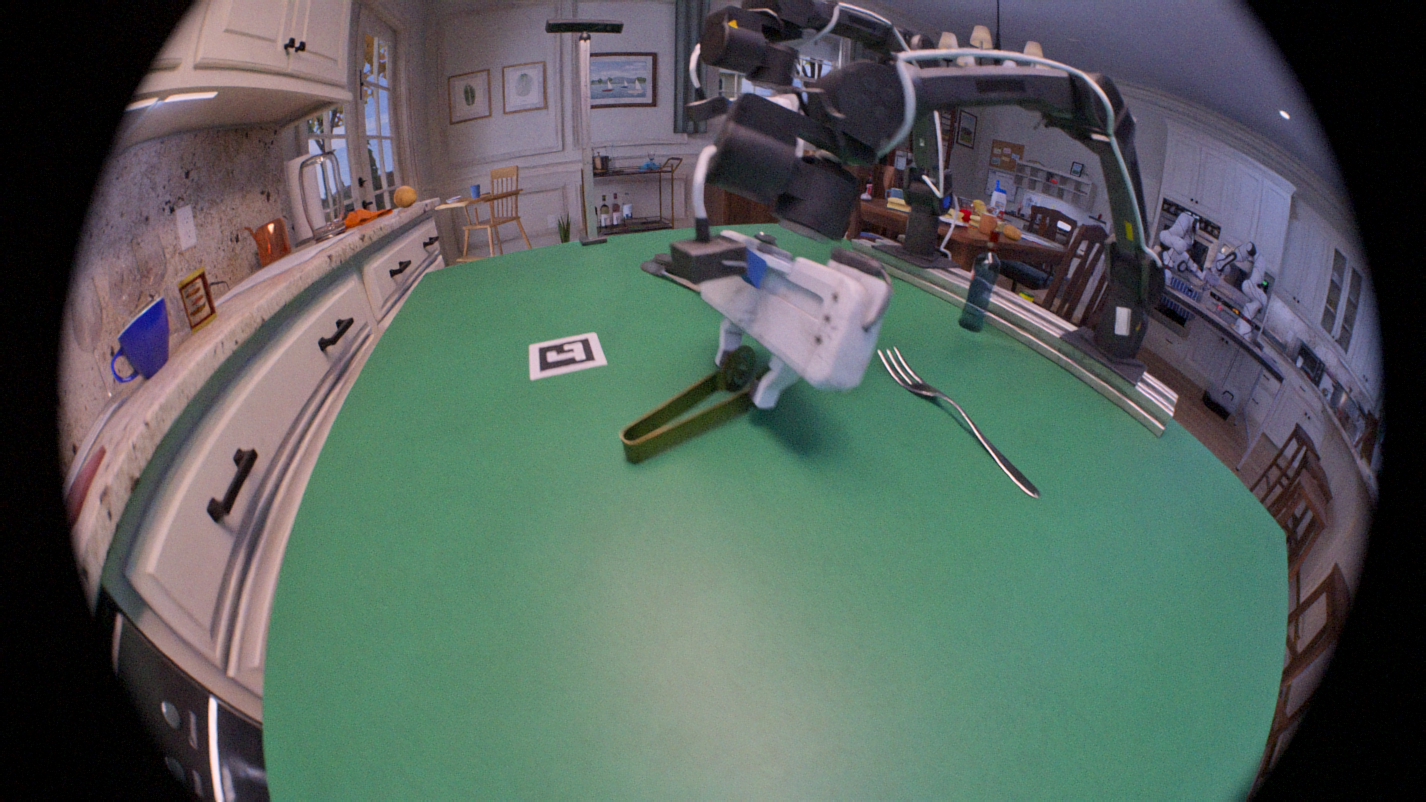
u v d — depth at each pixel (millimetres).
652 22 2482
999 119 3967
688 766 133
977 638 178
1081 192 3299
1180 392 2006
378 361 419
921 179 631
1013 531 239
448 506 247
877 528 249
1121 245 324
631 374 398
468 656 163
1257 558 136
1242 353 1539
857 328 239
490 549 223
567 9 2148
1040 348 486
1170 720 83
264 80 250
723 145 232
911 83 210
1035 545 226
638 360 421
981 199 4817
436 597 188
